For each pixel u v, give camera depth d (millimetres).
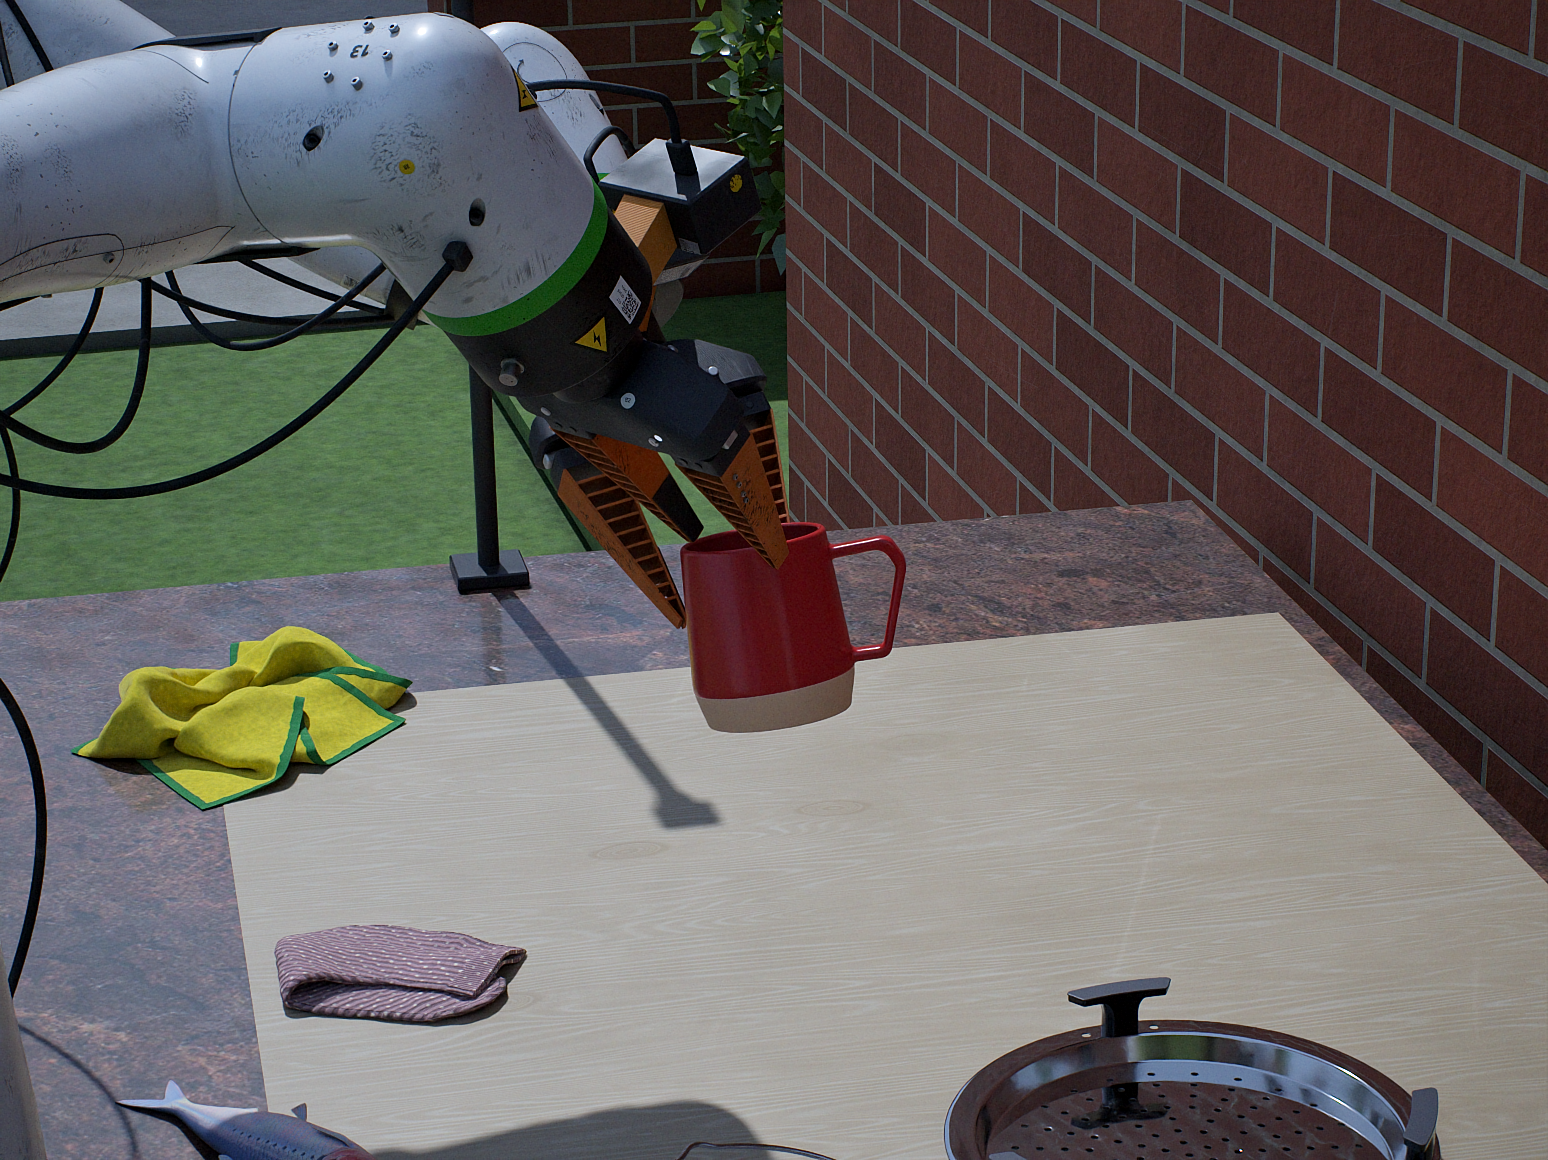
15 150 1469
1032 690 2577
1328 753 2456
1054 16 3389
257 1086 2016
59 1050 2061
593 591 2793
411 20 1528
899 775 2430
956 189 3772
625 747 2485
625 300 1616
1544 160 2396
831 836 2334
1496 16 2446
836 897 2244
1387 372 2694
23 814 2390
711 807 2383
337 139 1520
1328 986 2115
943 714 2535
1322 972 2133
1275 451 2940
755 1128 1959
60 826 2370
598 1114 1977
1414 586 2686
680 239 1680
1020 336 3602
